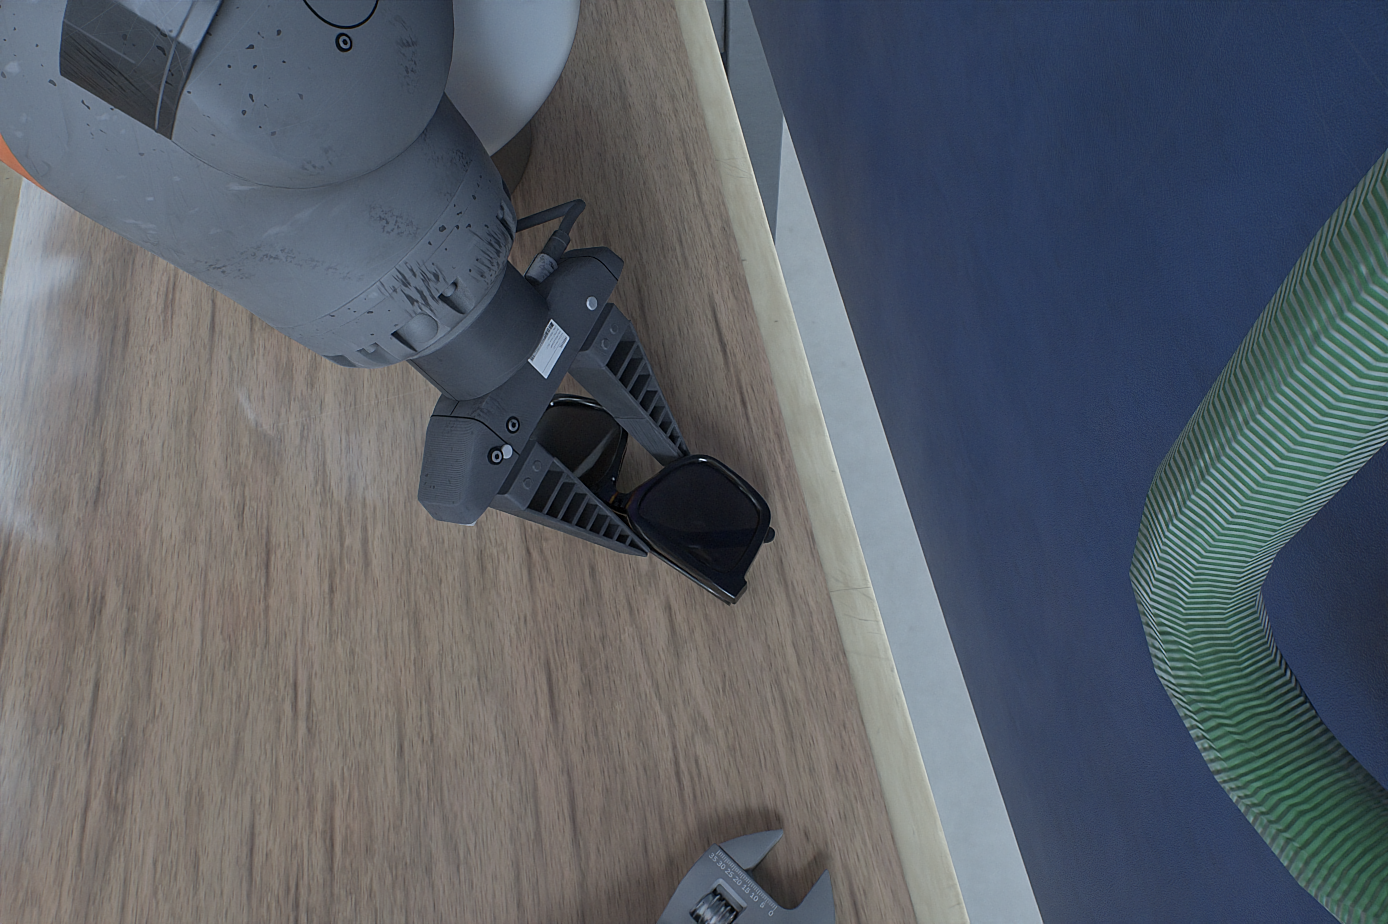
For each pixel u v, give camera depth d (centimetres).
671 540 50.4
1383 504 19.2
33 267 62.8
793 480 54.7
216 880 45.4
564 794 46.9
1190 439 15.8
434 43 31.7
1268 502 14.8
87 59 26.9
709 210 64.3
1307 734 17.2
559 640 50.5
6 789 47.5
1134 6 24.5
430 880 45.2
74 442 56.6
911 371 46.3
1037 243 31.6
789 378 58.1
